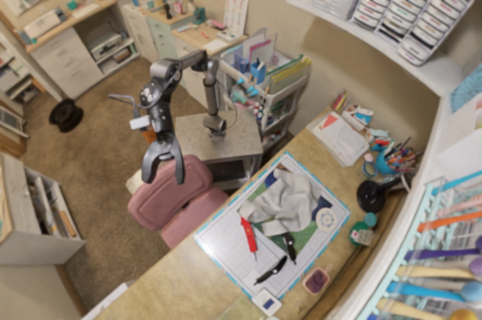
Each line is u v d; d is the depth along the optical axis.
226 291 0.710
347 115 1.019
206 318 0.661
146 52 2.121
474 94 0.286
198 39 1.255
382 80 0.805
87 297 1.210
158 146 0.428
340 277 0.720
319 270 0.735
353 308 0.203
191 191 1.035
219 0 1.188
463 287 0.097
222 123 0.930
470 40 0.397
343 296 0.618
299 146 0.984
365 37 0.479
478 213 0.137
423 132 0.783
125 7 1.628
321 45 0.937
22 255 0.879
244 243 0.787
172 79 0.448
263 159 1.752
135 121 0.325
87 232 1.436
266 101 1.054
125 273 1.323
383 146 0.946
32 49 1.265
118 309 0.650
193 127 1.077
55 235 1.137
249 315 0.670
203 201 1.168
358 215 0.840
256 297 0.662
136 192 0.768
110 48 1.991
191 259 0.760
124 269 1.336
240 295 0.704
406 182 0.451
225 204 0.860
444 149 0.276
